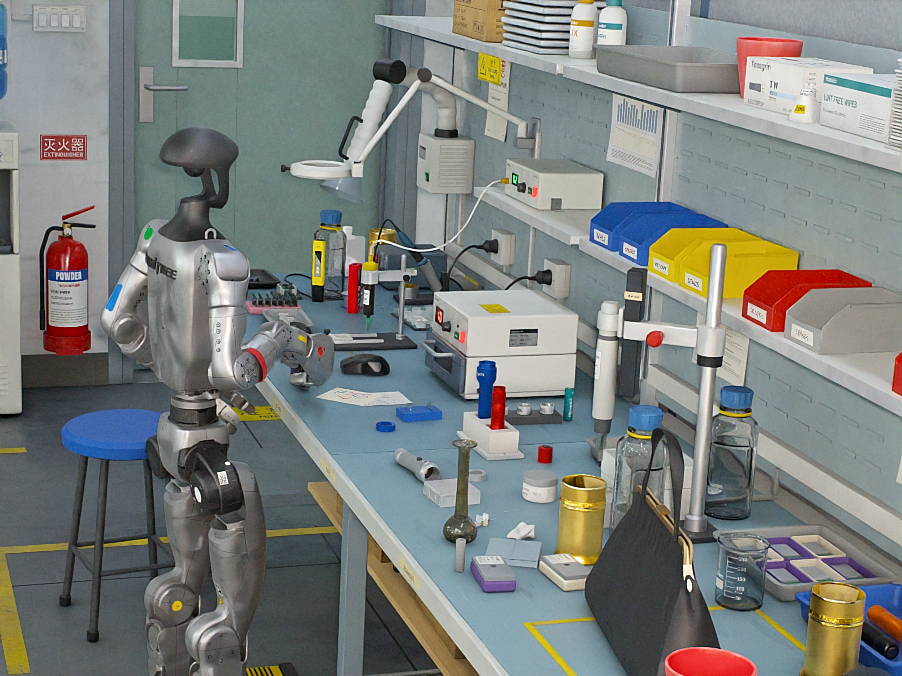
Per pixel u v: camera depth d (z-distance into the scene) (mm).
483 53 3716
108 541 4390
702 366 2745
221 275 3134
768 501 3003
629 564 2351
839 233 2831
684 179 3363
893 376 2383
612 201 3697
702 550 2755
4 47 5712
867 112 2395
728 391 2866
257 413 6097
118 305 3396
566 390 3406
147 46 6280
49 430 5797
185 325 3214
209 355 3248
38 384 6288
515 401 3537
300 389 3547
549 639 2391
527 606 2500
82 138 6133
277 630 4305
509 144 4282
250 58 6404
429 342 3640
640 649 2231
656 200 3442
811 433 2937
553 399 3565
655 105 3355
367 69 6549
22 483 5271
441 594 2536
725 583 2516
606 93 3711
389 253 4475
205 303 3214
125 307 3400
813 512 2968
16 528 4901
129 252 6275
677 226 3152
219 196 3245
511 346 3514
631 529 2400
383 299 4387
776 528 2782
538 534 2790
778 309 2690
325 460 3139
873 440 2755
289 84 6472
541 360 3542
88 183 6177
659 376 3453
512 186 3826
